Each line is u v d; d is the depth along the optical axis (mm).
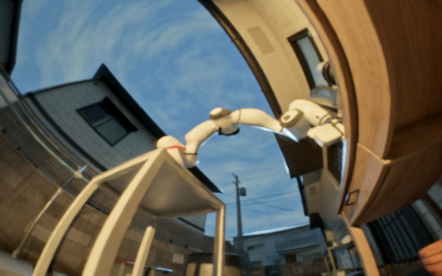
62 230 285
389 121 171
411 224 499
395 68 151
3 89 492
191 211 615
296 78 1508
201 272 853
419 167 228
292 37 876
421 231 377
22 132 958
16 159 850
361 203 377
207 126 829
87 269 117
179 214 627
